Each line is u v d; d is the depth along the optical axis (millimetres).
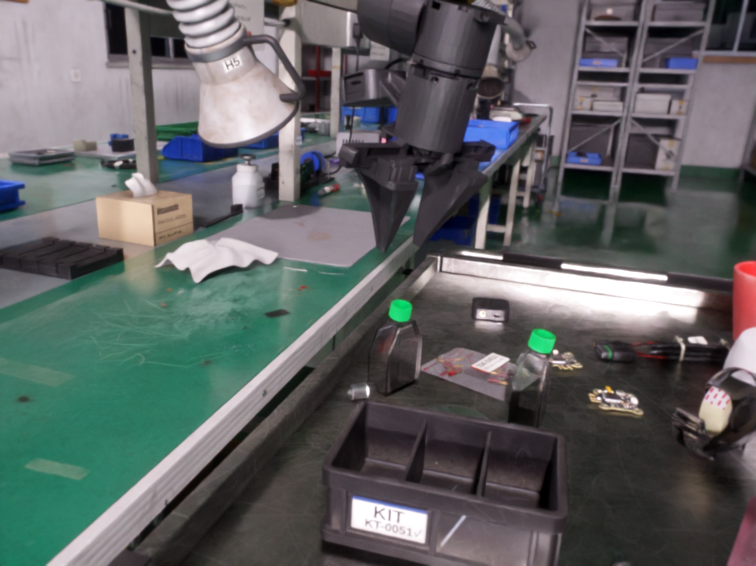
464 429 512
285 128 1544
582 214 5581
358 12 541
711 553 472
